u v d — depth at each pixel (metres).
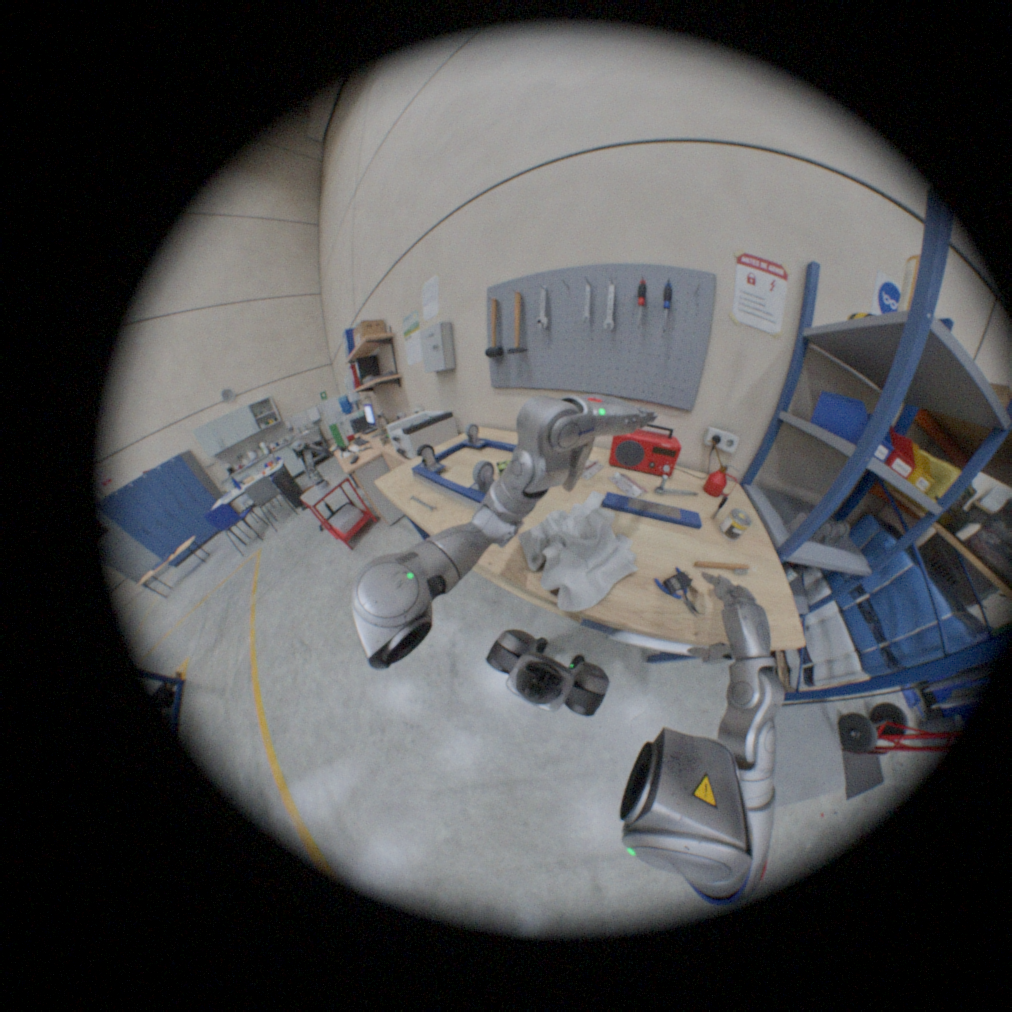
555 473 0.180
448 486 0.513
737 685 0.076
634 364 0.599
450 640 0.724
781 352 0.326
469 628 0.812
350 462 0.931
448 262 0.509
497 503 0.215
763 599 0.240
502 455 0.756
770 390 0.421
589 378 0.696
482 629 0.823
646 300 0.442
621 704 0.501
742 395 0.490
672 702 0.463
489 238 0.404
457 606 0.914
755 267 0.199
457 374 0.944
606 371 0.654
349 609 0.629
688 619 0.248
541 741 0.339
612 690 0.572
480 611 0.916
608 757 0.263
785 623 0.176
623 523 0.463
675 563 0.357
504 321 0.659
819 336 0.174
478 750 0.250
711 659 0.138
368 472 1.064
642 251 0.334
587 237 0.348
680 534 0.428
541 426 0.147
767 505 0.492
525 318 0.626
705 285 0.324
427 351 0.822
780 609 0.206
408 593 0.101
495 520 0.244
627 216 0.248
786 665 0.334
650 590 0.308
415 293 0.667
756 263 0.187
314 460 2.127
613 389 0.685
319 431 2.270
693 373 0.527
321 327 1.349
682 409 0.630
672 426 0.684
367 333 0.774
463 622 0.836
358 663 0.389
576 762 0.249
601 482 0.617
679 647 0.311
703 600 0.275
